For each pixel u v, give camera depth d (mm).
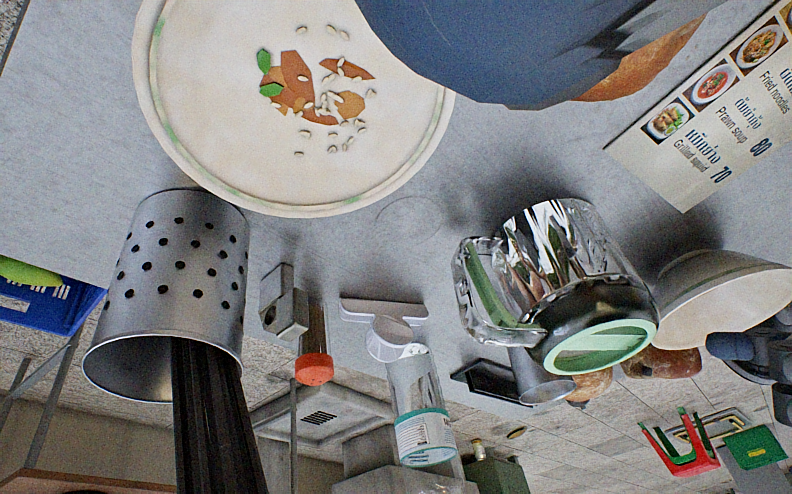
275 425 1988
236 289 301
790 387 216
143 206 320
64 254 359
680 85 311
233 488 209
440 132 287
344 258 410
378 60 261
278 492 1918
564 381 531
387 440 2220
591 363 391
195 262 284
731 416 2996
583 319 319
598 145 345
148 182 316
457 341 566
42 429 985
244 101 270
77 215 330
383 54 259
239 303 302
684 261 466
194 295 268
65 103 264
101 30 236
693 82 309
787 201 434
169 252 282
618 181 379
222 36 239
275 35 243
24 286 1020
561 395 532
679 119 332
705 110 329
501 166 349
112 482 1034
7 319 958
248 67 254
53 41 237
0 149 281
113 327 248
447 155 333
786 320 526
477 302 500
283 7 232
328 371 403
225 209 331
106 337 242
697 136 348
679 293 439
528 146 337
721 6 271
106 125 278
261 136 290
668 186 389
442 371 630
